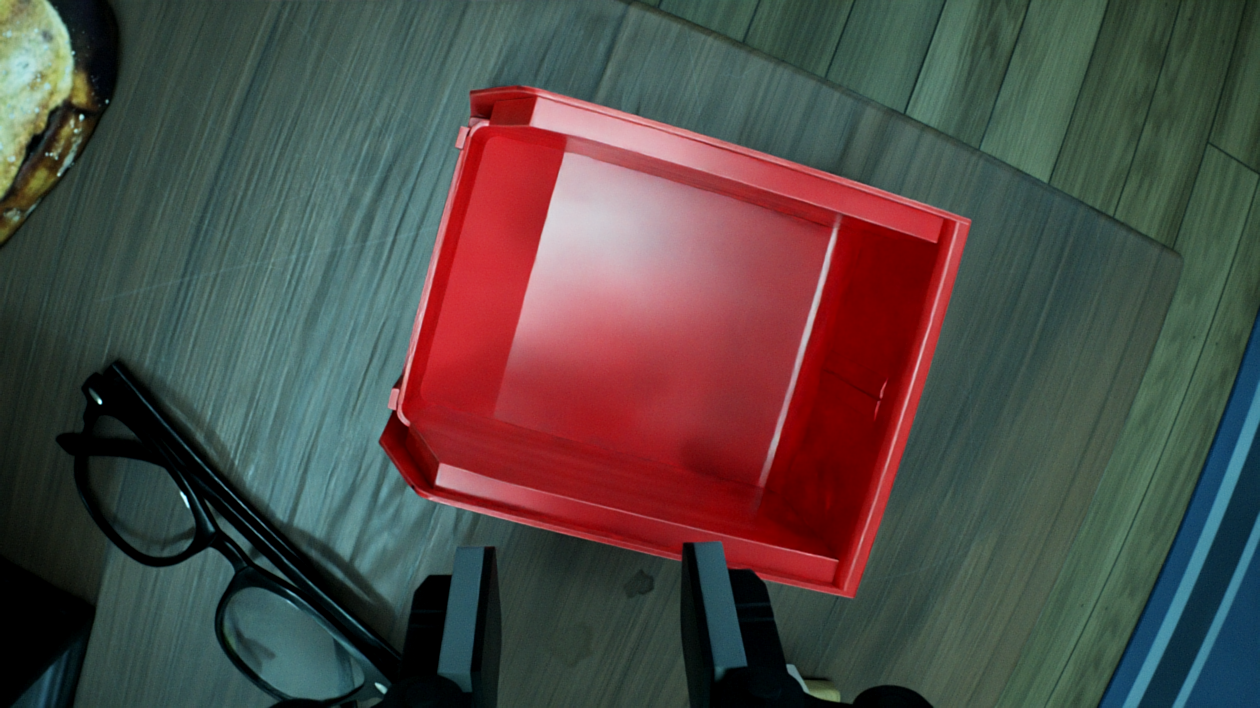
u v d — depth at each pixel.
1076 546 1.372
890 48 1.252
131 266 0.326
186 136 0.322
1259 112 1.308
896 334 0.290
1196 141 1.305
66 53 0.290
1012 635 0.373
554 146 0.319
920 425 0.357
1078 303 0.356
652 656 0.361
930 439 0.358
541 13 0.326
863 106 0.340
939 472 0.360
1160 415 1.356
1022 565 0.369
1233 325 1.349
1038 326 0.356
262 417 0.337
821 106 0.338
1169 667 1.417
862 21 1.244
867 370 0.304
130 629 0.343
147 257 0.326
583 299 0.339
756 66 0.335
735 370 0.346
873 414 0.291
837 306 0.341
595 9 0.328
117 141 0.319
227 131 0.323
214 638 0.346
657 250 0.338
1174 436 1.363
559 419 0.343
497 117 0.289
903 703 0.145
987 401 0.358
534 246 0.334
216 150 0.323
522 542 0.351
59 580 0.338
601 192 0.334
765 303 0.344
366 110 0.326
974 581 0.368
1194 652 1.418
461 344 0.334
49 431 0.331
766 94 0.336
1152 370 1.345
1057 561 0.370
